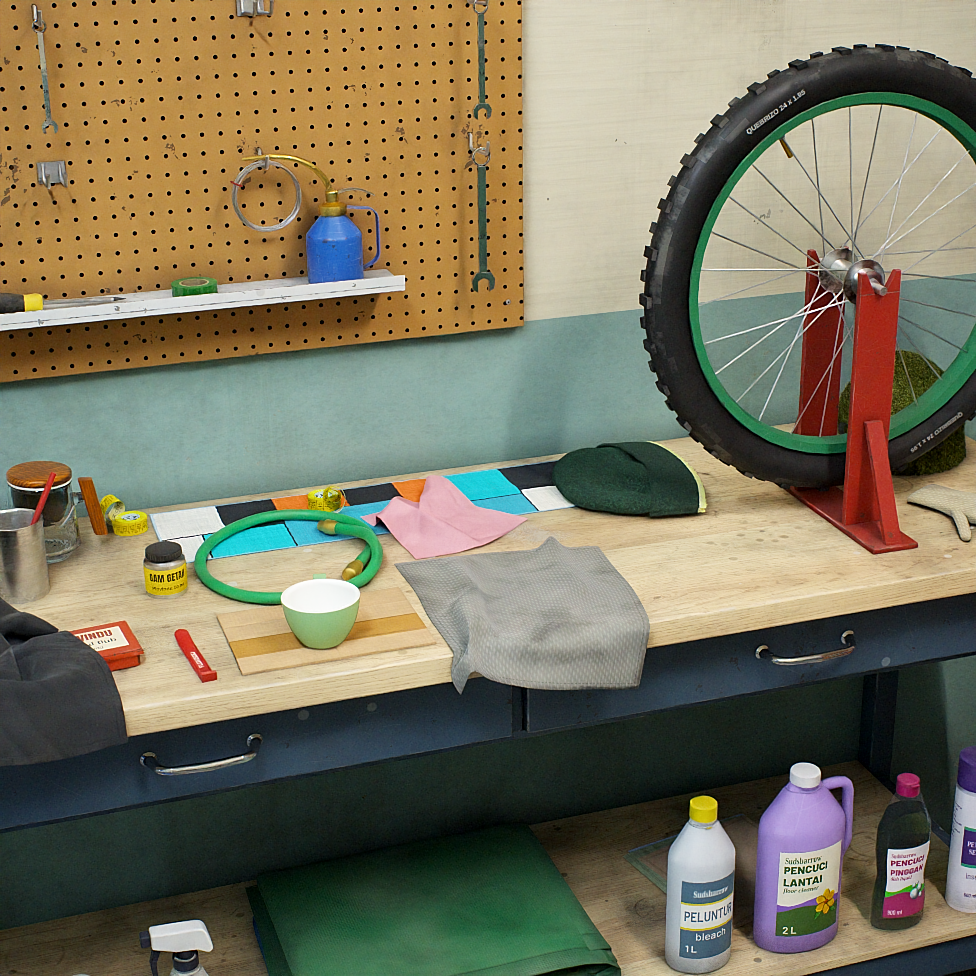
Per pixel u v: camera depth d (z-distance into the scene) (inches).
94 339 93.13
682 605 85.30
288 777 83.30
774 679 90.11
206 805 106.38
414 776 110.58
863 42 102.91
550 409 104.62
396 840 111.84
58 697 75.88
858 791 115.54
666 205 86.33
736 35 100.12
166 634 83.05
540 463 104.04
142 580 88.97
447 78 94.46
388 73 93.31
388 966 93.25
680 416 90.99
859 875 106.44
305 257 95.37
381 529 94.74
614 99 99.04
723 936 97.19
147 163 90.81
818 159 104.64
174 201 91.96
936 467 101.66
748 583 87.62
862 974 100.27
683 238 86.64
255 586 88.09
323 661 80.02
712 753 117.76
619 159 100.43
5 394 93.55
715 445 91.71
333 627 79.89
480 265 96.65
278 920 97.35
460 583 86.83
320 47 91.64
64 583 88.75
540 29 96.19
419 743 84.39
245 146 92.17
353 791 109.48
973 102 89.34
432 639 81.83
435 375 101.39
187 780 80.94
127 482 97.52
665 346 88.55
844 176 105.63
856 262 89.94
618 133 99.85
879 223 107.58
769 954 99.22
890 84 87.78
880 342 90.27
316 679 78.80
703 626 84.77
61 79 87.95
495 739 86.42
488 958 93.77
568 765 114.20
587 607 85.05
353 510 97.12
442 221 97.23
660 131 100.65
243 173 91.09
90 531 95.17
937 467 101.57
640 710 88.01
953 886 102.67
